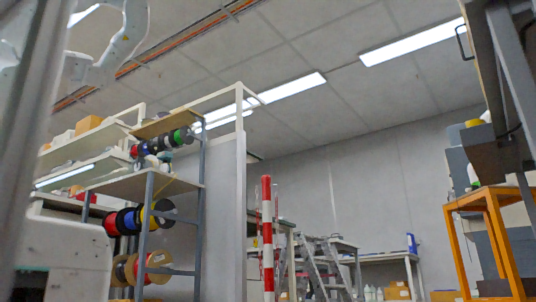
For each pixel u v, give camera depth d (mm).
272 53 4576
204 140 2762
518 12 822
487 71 1118
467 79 5198
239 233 2377
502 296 2143
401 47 4445
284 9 3896
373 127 6559
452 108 5972
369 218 6293
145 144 2903
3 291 384
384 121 6351
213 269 2406
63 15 521
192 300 2424
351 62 4778
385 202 6223
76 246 1091
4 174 410
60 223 1070
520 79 772
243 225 2399
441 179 5831
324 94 5495
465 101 5771
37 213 2435
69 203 2622
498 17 837
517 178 1834
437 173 5893
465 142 1399
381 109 5955
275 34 4255
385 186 6309
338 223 6584
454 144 3859
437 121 6150
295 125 6424
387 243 5995
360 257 5509
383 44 4433
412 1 3828
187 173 2839
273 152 7532
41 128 457
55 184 3668
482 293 2296
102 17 3945
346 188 6707
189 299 2441
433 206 5774
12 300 1041
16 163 424
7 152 418
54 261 1029
